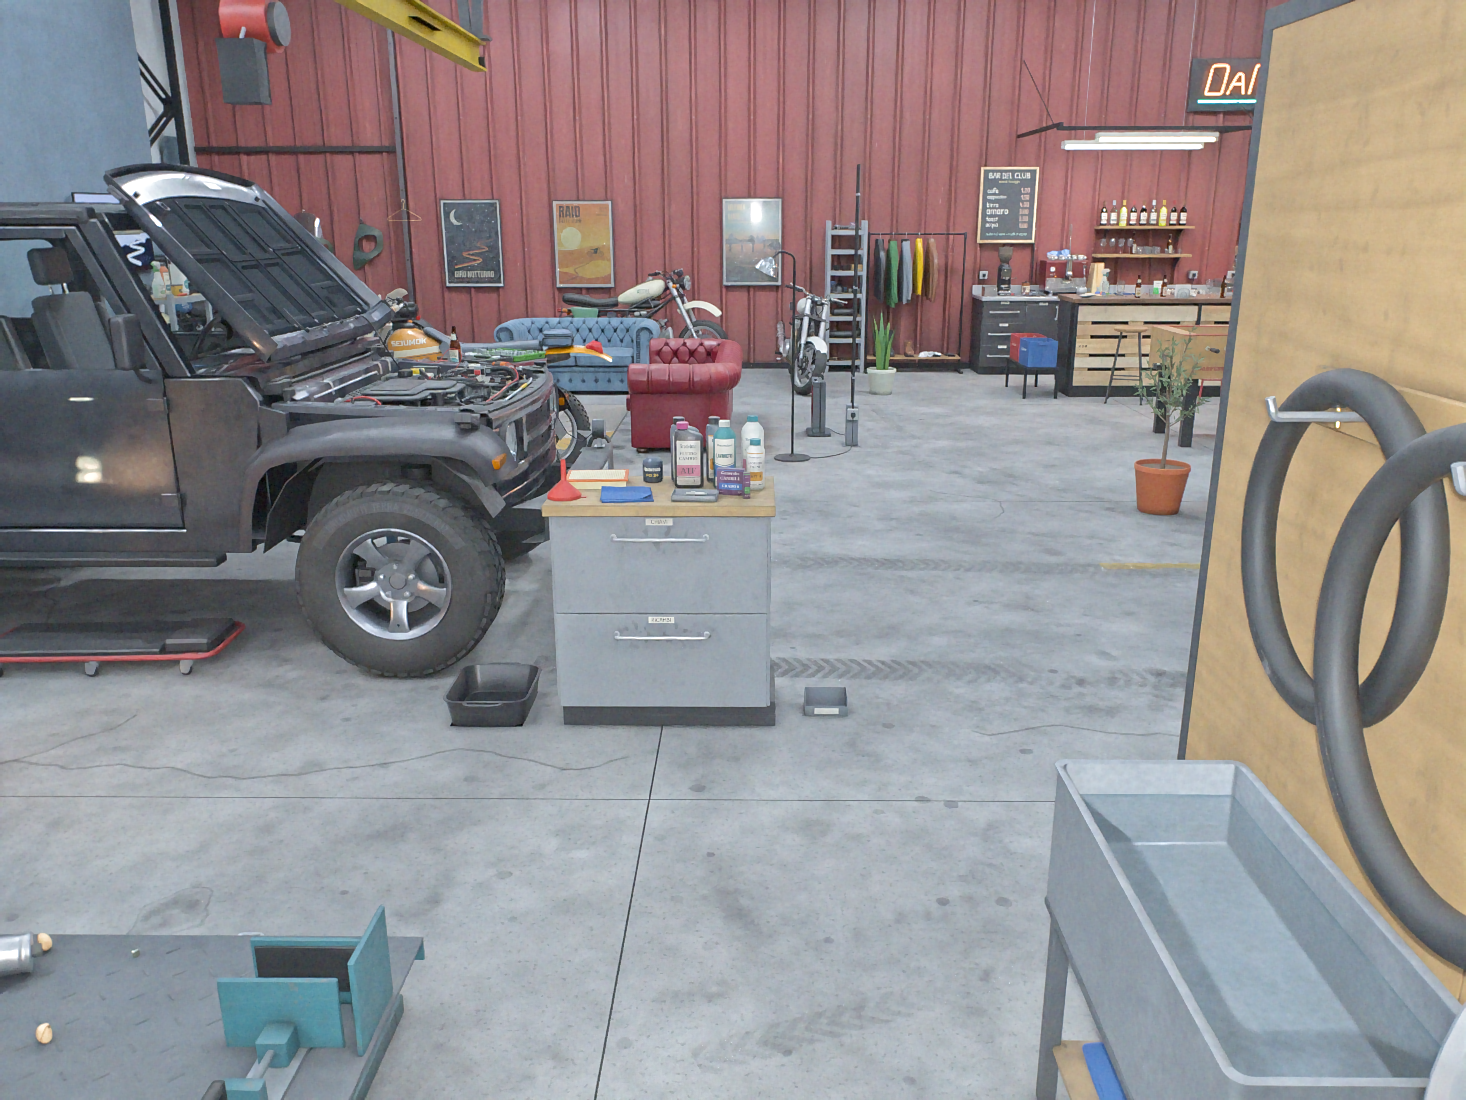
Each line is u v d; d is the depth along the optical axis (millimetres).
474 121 13245
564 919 3039
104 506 4530
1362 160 1911
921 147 13261
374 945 2354
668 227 13526
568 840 3423
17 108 10346
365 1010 2300
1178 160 13265
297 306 5063
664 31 12911
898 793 3698
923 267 13635
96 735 4121
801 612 5385
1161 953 1644
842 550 6381
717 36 12951
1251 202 2333
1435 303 1705
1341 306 1978
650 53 13011
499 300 13793
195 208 4900
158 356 4397
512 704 4141
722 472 3990
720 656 4044
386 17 4425
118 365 4174
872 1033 2613
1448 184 1674
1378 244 1861
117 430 4449
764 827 3494
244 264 4889
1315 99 2071
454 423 4488
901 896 3139
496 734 4123
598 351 7785
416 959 2680
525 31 12962
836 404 11309
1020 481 8026
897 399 11609
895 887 3181
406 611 4558
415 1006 2705
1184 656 4841
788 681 4588
